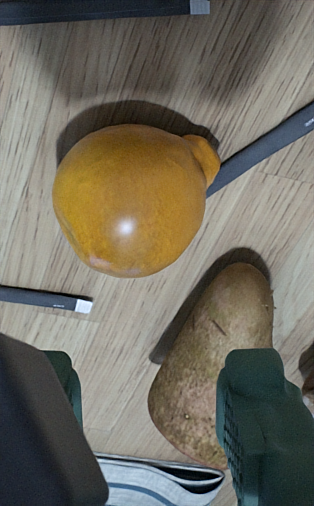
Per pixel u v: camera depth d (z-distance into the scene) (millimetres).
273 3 365
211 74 393
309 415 231
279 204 457
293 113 410
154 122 415
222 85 398
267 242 480
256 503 222
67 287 512
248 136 421
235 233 475
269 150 419
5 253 489
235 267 472
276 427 226
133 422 631
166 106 407
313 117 404
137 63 389
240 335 469
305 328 541
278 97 403
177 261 493
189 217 386
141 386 594
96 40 380
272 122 414
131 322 538
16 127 418
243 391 236
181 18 371
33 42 381
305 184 446
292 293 515
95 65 390
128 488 695
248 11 368
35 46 382
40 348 560
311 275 502
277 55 385
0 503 94
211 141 424
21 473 94
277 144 416
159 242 380
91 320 536
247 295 459
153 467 668
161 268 398
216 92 401
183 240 389
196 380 495
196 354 489
